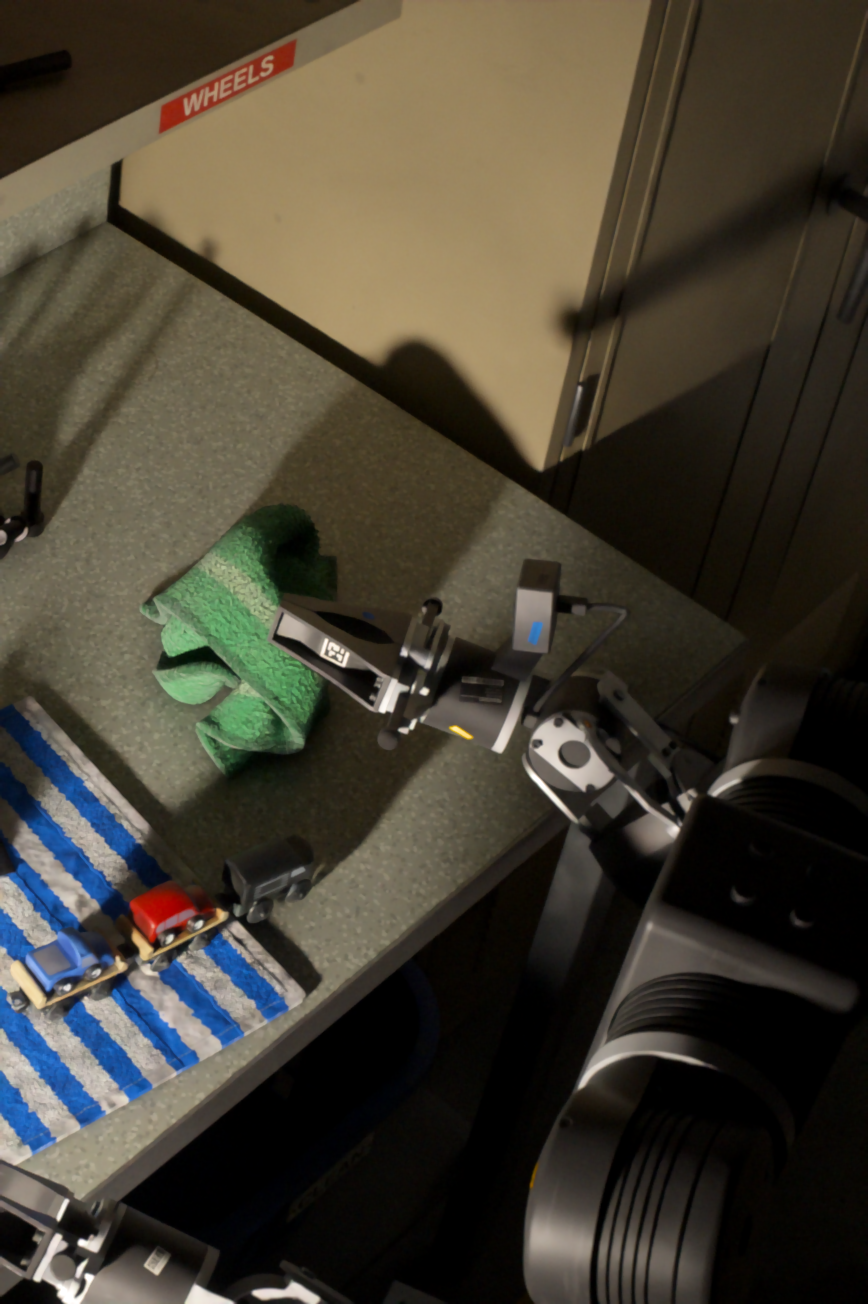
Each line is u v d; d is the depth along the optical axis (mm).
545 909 1939
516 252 1729
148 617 1694
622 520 2010
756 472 2199
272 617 1597
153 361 1891
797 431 2222
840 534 2521
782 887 1096
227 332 1920
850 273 2089
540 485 1838
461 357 1828
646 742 1403
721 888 1096
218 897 1492
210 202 1955
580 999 2590
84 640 1677
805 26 1721
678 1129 1027
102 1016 1453
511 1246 2375
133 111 1475
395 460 1819
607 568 1746
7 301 1938
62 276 1963
